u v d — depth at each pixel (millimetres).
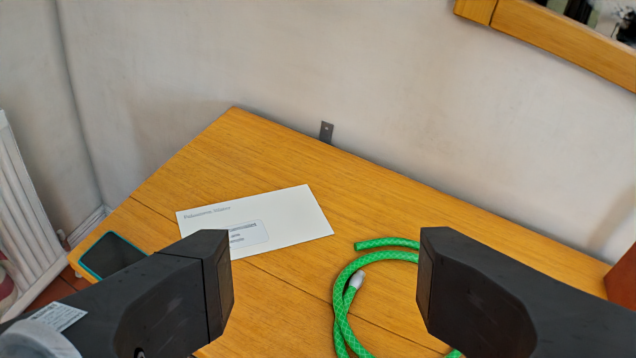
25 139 1066
